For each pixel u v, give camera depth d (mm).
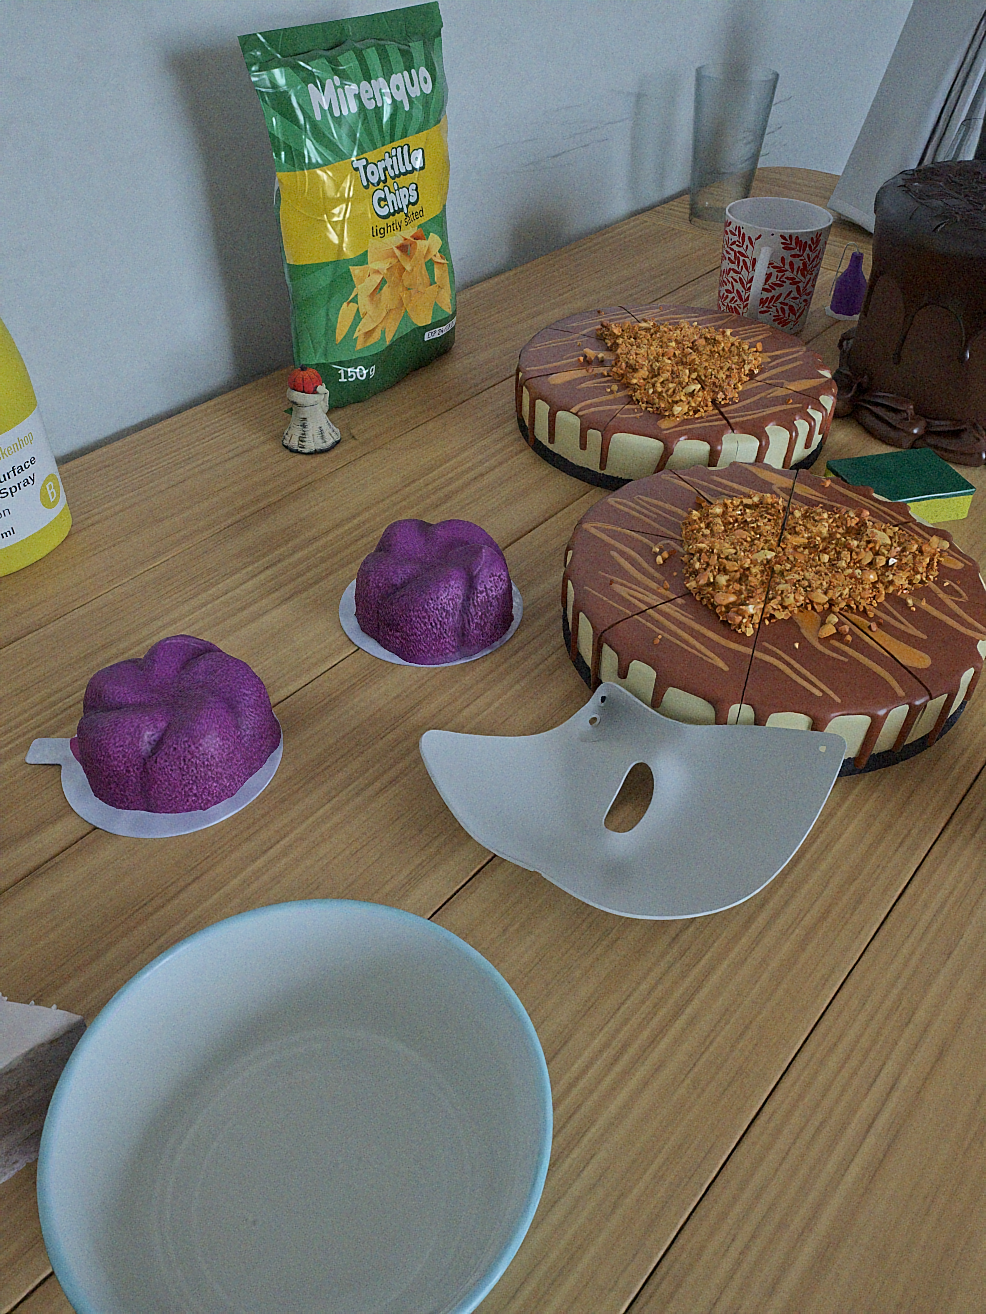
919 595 544
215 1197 346
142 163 702
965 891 459
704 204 1189
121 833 477
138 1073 338
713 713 497
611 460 698
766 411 700
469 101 914
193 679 500
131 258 727
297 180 676
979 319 694
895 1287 337
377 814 489
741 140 1306
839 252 1075
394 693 553
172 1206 336
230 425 775
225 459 737
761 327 807
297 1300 323
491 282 997
